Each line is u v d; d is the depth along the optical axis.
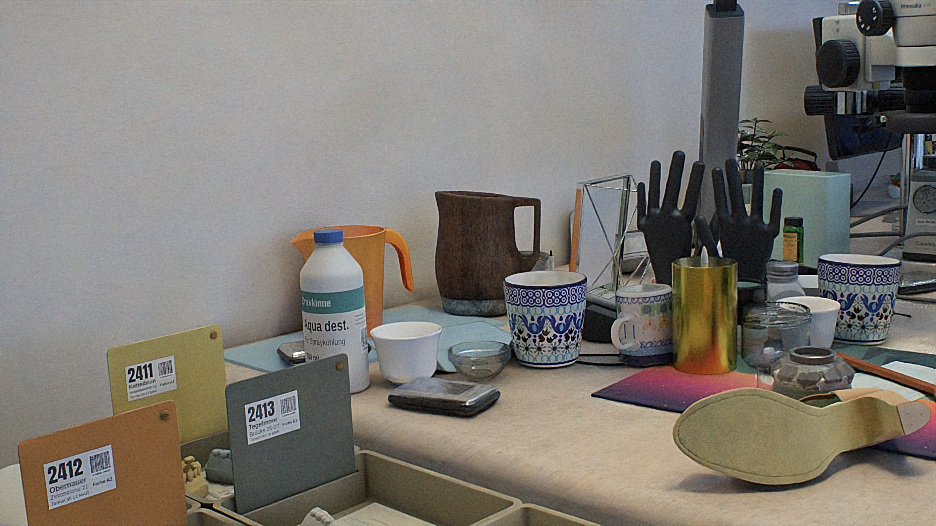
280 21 1.476
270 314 1.511
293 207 1.522
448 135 1.732
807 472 0.888
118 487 0.836
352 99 1.581
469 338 1.439
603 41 2.003
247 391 0.917
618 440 1.025
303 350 1.330
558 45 1.910
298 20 1.497
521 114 1.855
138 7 1.320
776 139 2.517
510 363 1.317
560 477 0.949
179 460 0.875
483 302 1.554
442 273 1.569
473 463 1.016
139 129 1.338
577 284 1.262
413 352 1.217
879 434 0.920
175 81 1.368
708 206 1.881
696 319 1.204
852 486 0.885
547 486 0.952
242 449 0.919
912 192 1.711
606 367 1.279
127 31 1.313
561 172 1.949
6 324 1.237
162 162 1.365
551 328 1.262
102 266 1.319
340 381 0.990
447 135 1.730
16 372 1.251
